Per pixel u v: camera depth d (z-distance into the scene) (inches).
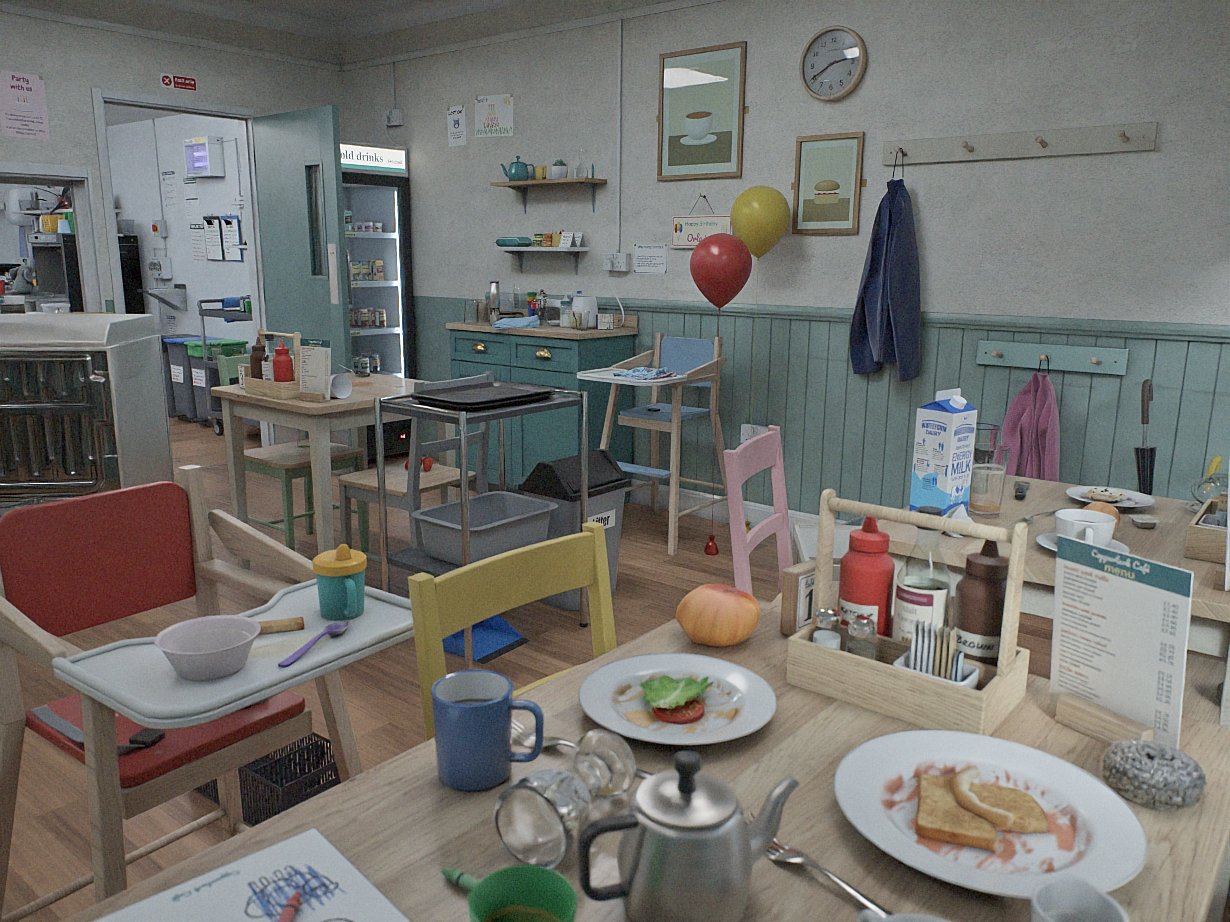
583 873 29.08
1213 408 127.24
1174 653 38.68
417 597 50.08
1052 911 27.90
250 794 83.65
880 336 148.66
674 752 40.24
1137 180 128.58
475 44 201.34
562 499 130.55
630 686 45.58
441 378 226.57
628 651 50.35
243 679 46.42
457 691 39.05
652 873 28.76
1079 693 42.94
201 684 45.86
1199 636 60.70
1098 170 131.34
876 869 32.74
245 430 267.77
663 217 178.51
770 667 48.55
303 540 167.09
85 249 195.73
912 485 75.41
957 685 41.38
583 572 59.70
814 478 167.05
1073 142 132.04
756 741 41.20
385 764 39.14
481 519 129.62
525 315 204.54
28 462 152.75
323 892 31.31
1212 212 123.83
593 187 187.71
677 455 159.89
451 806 36.22
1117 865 31.75
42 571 57.67
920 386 152.21
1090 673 42.24
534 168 194.05
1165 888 31.94
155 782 52.12
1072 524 65.59
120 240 302.96
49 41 182.83
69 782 91.19
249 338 278.32
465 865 32.77
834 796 37.09
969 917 30.43
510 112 198.75
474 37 201.88
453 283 218.49
